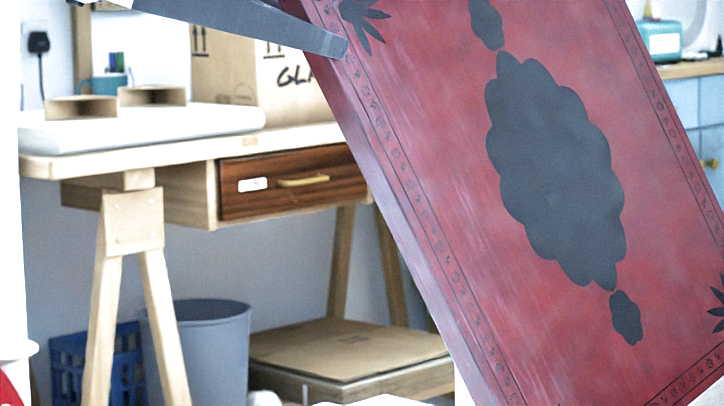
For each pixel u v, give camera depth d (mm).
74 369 3726
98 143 3104
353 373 3777
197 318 3692
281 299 4439
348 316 4623
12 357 2825
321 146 3491
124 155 3122
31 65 3822
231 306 3664
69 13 3882
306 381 3810
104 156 3089
